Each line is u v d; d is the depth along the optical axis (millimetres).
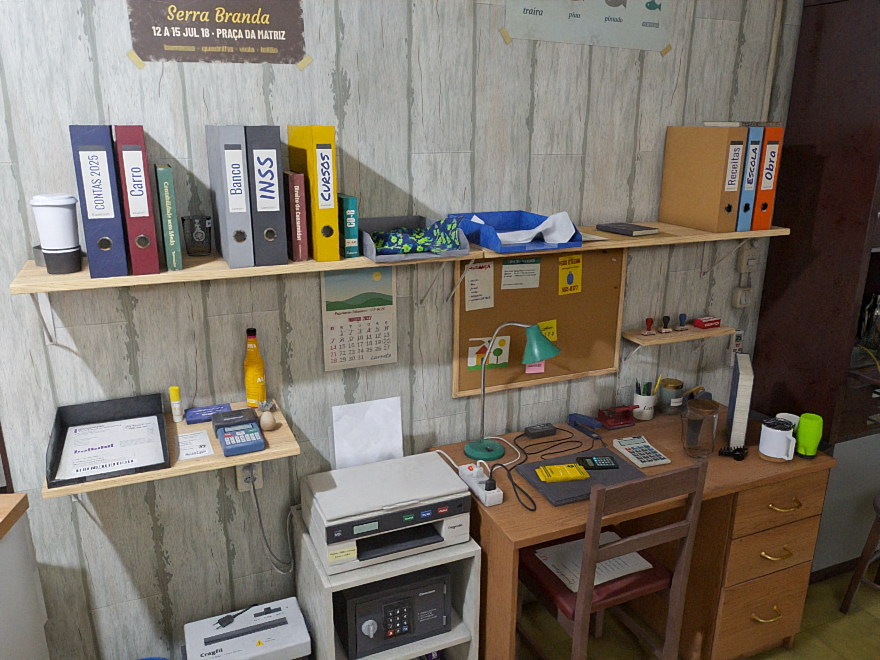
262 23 1774
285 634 1978
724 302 2677
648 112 2308
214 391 1984
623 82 2239
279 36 1798
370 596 1902
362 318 2093
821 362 2527
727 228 2195
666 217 2387
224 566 2144
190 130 1777
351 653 1929
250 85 1804
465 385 2298
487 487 1958
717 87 2391
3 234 1676
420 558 1901
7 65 1590
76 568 1965
